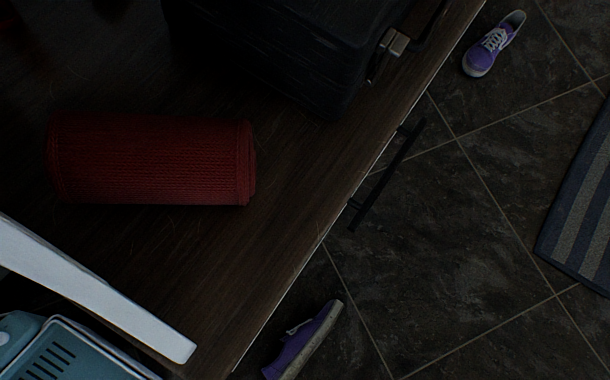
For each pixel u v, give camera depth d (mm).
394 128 424
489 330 860
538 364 853
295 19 325
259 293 356
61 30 403
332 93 373
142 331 288
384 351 818
